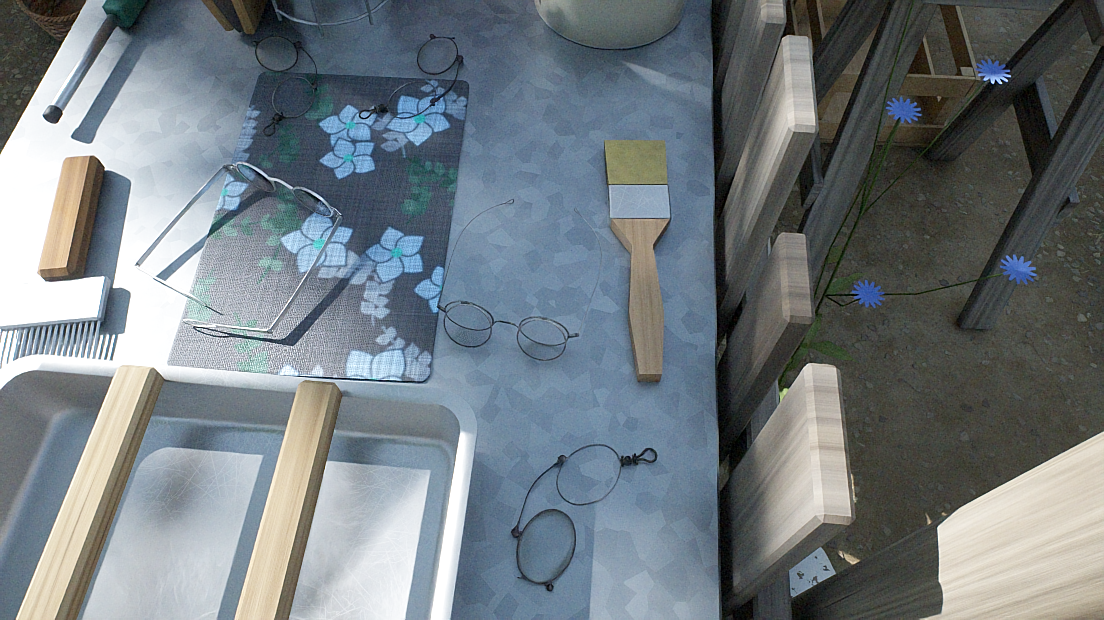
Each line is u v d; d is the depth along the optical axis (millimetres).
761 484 454
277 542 436
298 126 679
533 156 668
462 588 495
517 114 691
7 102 1757
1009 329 1500
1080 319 1512
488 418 551
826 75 1422
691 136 680
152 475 525
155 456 532
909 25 1085
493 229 630
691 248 623
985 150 1717
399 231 626
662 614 488
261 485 523
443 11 754
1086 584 287
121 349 574
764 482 447
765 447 451
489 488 526
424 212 635
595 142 676
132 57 720
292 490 451
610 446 542
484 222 633
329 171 655
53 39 1856
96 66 714
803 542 383
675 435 546
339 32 724
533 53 728
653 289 588
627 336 584
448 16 751
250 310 589
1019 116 1426
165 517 512
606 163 651
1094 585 284
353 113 687
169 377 504
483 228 630
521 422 550
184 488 521
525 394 560
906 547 416
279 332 580
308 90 700
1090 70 1126
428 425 521
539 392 561
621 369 570
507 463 535
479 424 549
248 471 527
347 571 496
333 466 530
